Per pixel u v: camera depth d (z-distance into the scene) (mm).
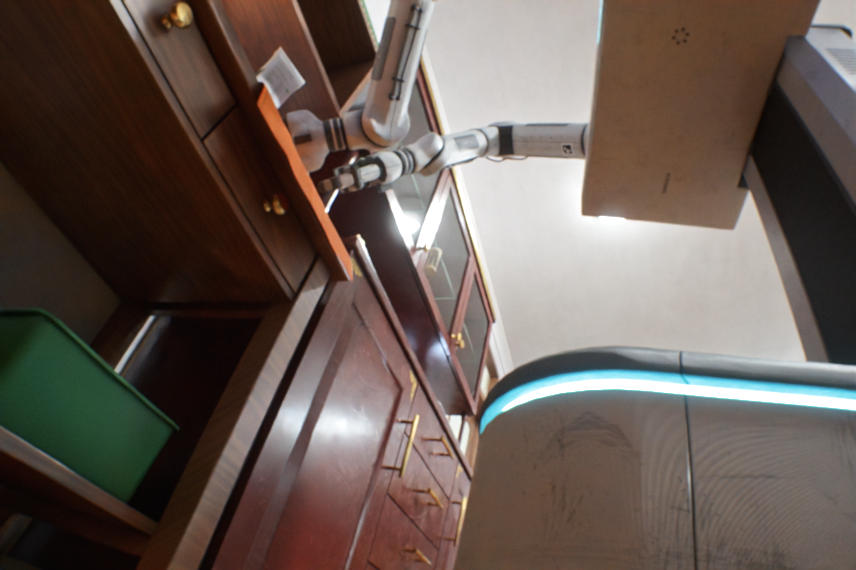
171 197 690
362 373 1086
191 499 584
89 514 604
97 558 676
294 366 867
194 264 796
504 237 3498
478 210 3378
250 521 715
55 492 530
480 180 3198
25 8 505
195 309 903
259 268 762
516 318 4091
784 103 691
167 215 721
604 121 856
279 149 733
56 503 631
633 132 856
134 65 536
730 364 194
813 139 599
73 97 589
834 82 580
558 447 190
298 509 836
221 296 845
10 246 775
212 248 754
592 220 3220
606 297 3691
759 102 754
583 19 2332
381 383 1172
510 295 3910
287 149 681
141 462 573
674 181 905
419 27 834
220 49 627
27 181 742
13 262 779
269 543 755
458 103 2840
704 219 948
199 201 683
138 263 836
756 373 190
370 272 1113
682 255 3243
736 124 793
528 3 2340
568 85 2607
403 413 1283
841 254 522
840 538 144
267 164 750
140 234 772
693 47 723
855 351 478
